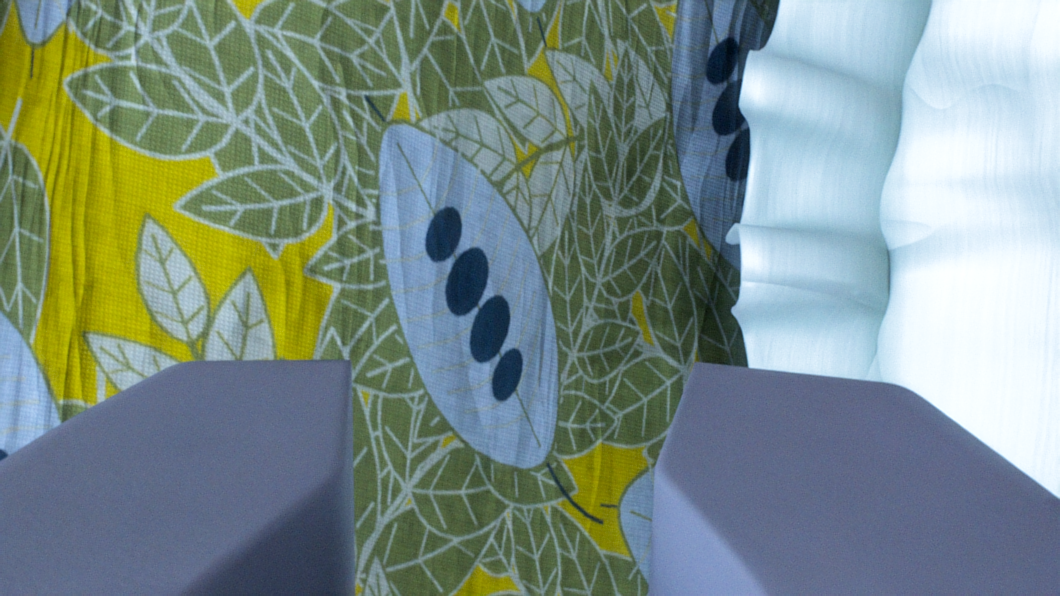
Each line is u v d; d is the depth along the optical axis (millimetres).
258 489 129
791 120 542
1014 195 542
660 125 556
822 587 118
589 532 536
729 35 571
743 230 528
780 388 151
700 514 127
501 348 513
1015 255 536
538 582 522
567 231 532
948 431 144
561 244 530
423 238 493
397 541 489
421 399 494
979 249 539
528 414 521
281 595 127
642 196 553
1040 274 535
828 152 550
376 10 485
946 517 129
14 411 436
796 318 546
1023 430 535
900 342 548
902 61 559
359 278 480
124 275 448
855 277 538
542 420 525
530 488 521
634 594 545
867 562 121
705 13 564
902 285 548
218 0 461
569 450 532
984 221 541
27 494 128
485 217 508
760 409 146
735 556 121
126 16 452
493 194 510
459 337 502
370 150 482
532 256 521
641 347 553
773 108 539
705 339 569
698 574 127
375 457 484
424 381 495
